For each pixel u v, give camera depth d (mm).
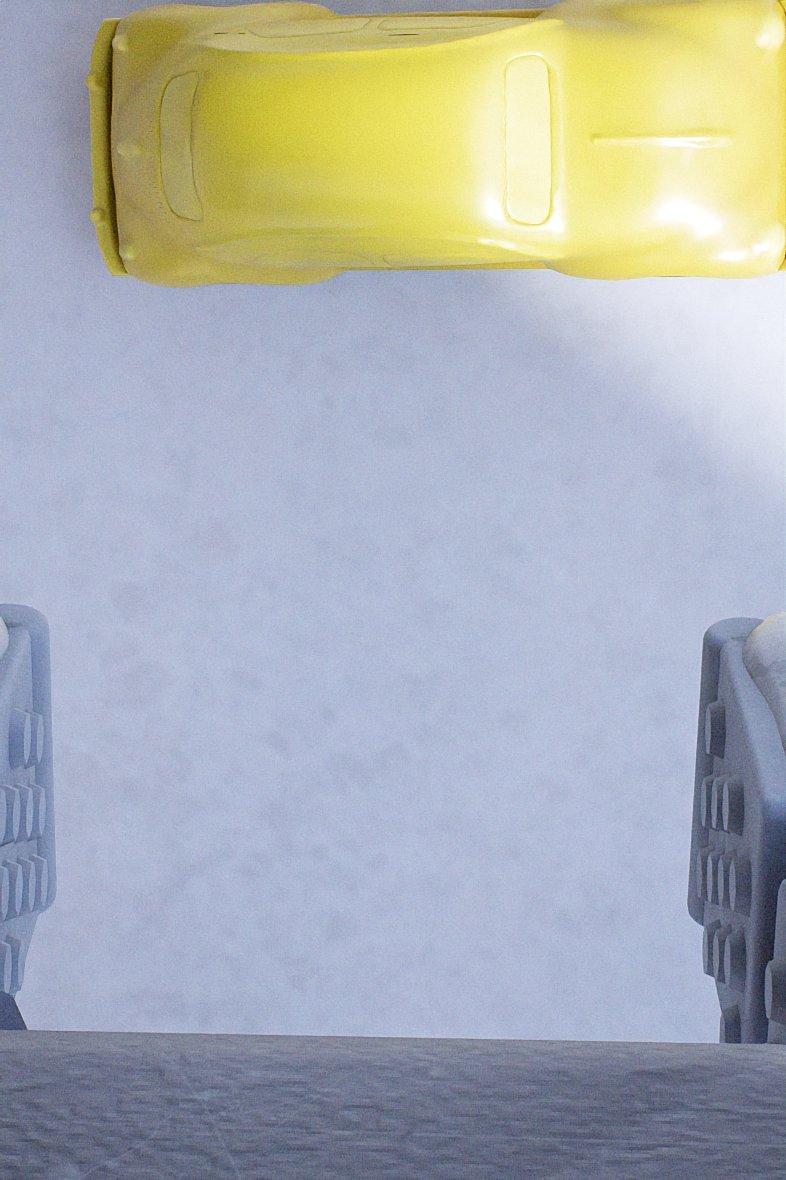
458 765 296
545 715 293
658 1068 65
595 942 295
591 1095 64
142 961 308
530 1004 297
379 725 298
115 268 291
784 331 282
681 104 267
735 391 284
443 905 299
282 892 303
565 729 293
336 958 302
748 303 283
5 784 160
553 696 293
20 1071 65
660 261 271
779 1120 64
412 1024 301
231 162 271
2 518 306
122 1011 309
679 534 287
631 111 267
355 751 299
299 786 301
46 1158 62
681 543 287
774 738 157
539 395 289
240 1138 63
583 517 290
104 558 303
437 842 298
